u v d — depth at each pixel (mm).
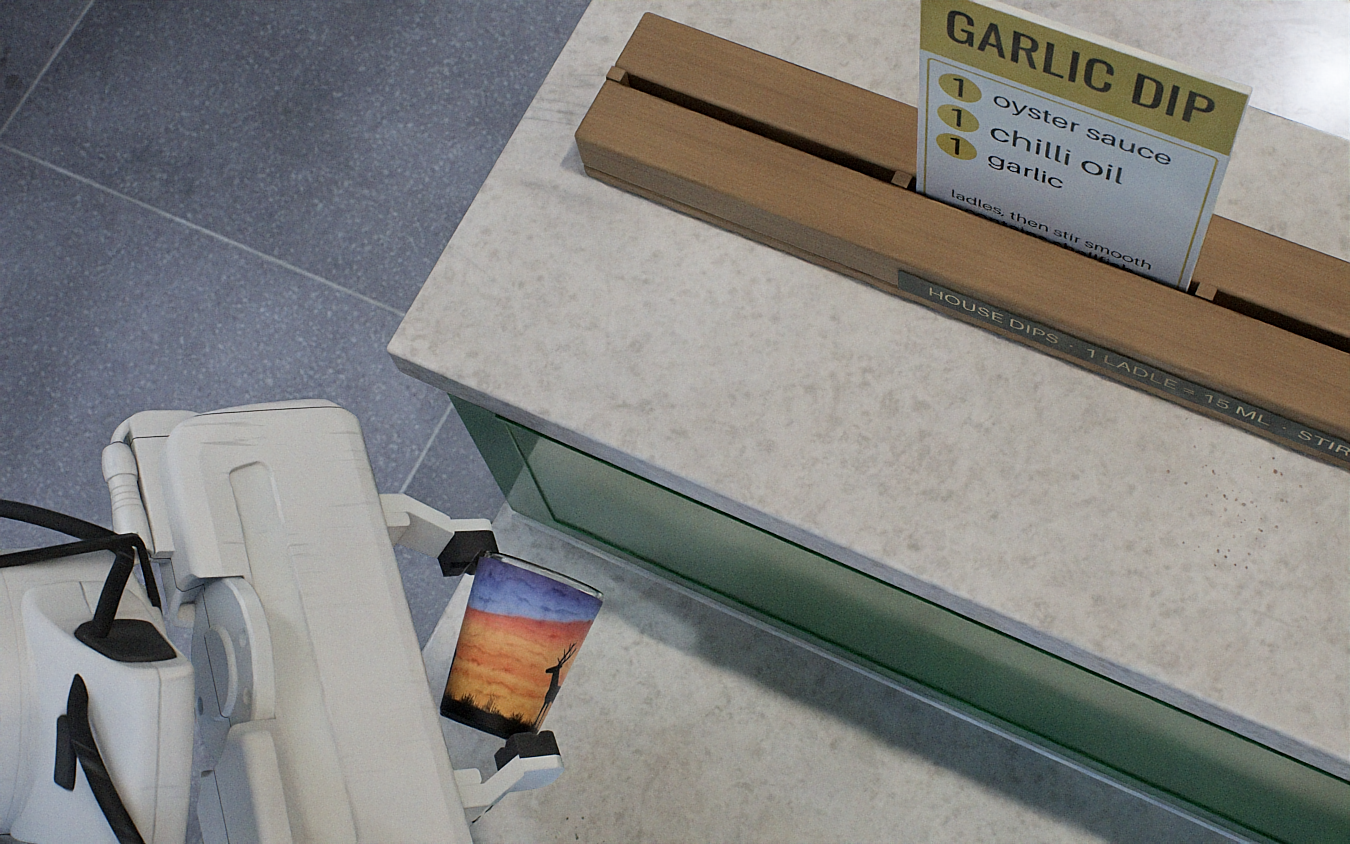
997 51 566
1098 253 646
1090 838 796
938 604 694
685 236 702
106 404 1856
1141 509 642
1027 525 644
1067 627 629
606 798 825
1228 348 630
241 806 583
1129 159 585
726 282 693
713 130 684
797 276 691
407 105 1953
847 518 652
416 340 697
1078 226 636
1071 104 573
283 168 1940
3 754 545
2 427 1858
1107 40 539
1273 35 937
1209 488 643
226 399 1843
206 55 2005
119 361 1873
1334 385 620
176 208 1935
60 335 1892
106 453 648
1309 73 926
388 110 1953
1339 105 918
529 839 822
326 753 607
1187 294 639
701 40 699
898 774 815
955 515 649
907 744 820
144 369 1866
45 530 1810
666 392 678
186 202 1937
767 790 819
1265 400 622
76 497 1820
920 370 671
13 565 569
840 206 666
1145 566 634
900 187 668
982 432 659
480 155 1920
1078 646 627
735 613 848
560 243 707
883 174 677
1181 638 624
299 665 621
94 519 1809
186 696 527
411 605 1740
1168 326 635
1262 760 680
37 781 551
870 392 670
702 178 677
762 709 833
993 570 640
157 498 646
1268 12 942
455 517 1769
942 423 662
